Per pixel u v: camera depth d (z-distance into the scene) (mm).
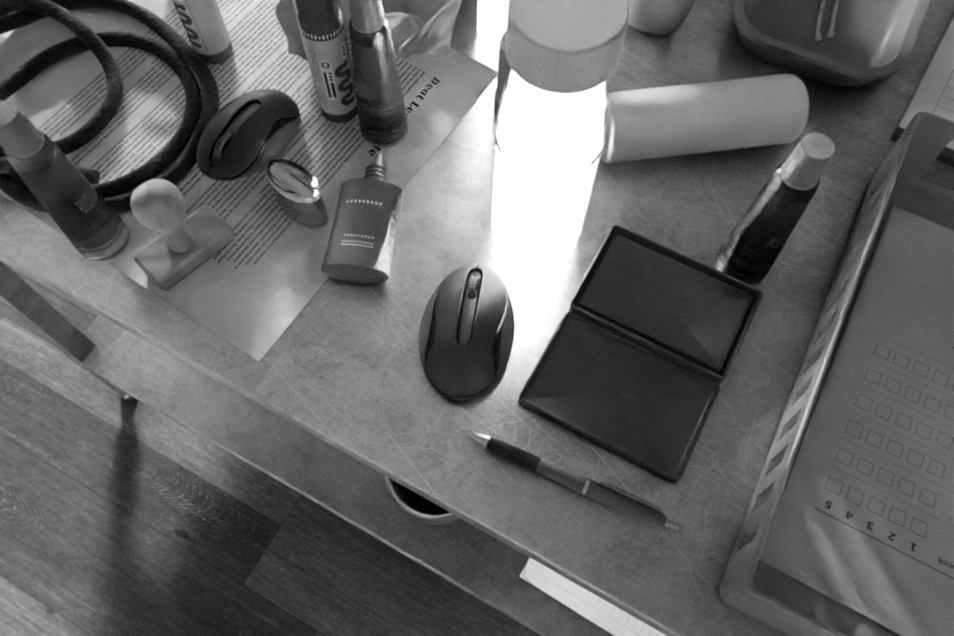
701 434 489
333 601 1292
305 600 1292
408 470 477
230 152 549
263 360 509
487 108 602
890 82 615
